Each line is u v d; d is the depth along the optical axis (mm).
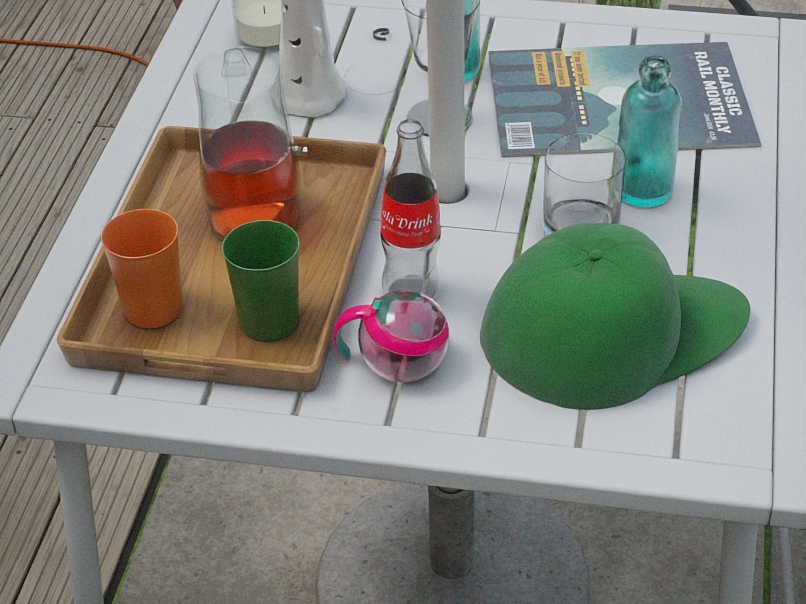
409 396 1505
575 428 1469
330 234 1673
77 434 1496
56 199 2902
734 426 1464
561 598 2145
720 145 1773
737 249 1648
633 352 1461
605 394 1474
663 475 1422
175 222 1537
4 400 1514
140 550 2293
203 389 1520
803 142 1778
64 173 2958
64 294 1624
